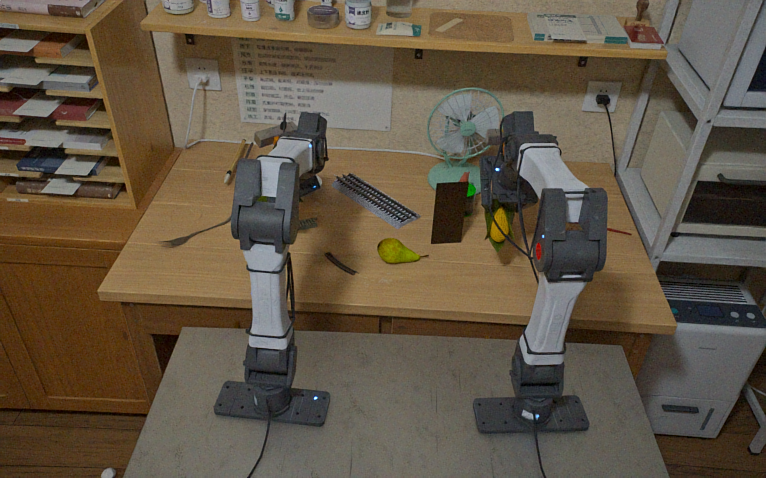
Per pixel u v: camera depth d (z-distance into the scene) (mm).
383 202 1654
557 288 995
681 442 2037
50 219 1611
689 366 1821
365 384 1245
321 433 1157
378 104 1795
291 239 1002
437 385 1251
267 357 1116
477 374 1277
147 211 1603
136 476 1082
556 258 954
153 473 1087
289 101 1801
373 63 1724
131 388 1894
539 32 1483
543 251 959
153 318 1440
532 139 1140
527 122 1212
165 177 1781
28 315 1728
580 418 1195
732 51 1269
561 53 1467
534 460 1134
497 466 1121
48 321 1739
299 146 1130
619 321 1368
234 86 1788
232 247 1506
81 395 1921
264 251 1010
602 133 1827
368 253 1509
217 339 1322
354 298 1386
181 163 1782
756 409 2000
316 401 1198
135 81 1612
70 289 1666
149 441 1134
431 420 1188
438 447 1144
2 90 1474
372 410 1199
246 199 988
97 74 1439
